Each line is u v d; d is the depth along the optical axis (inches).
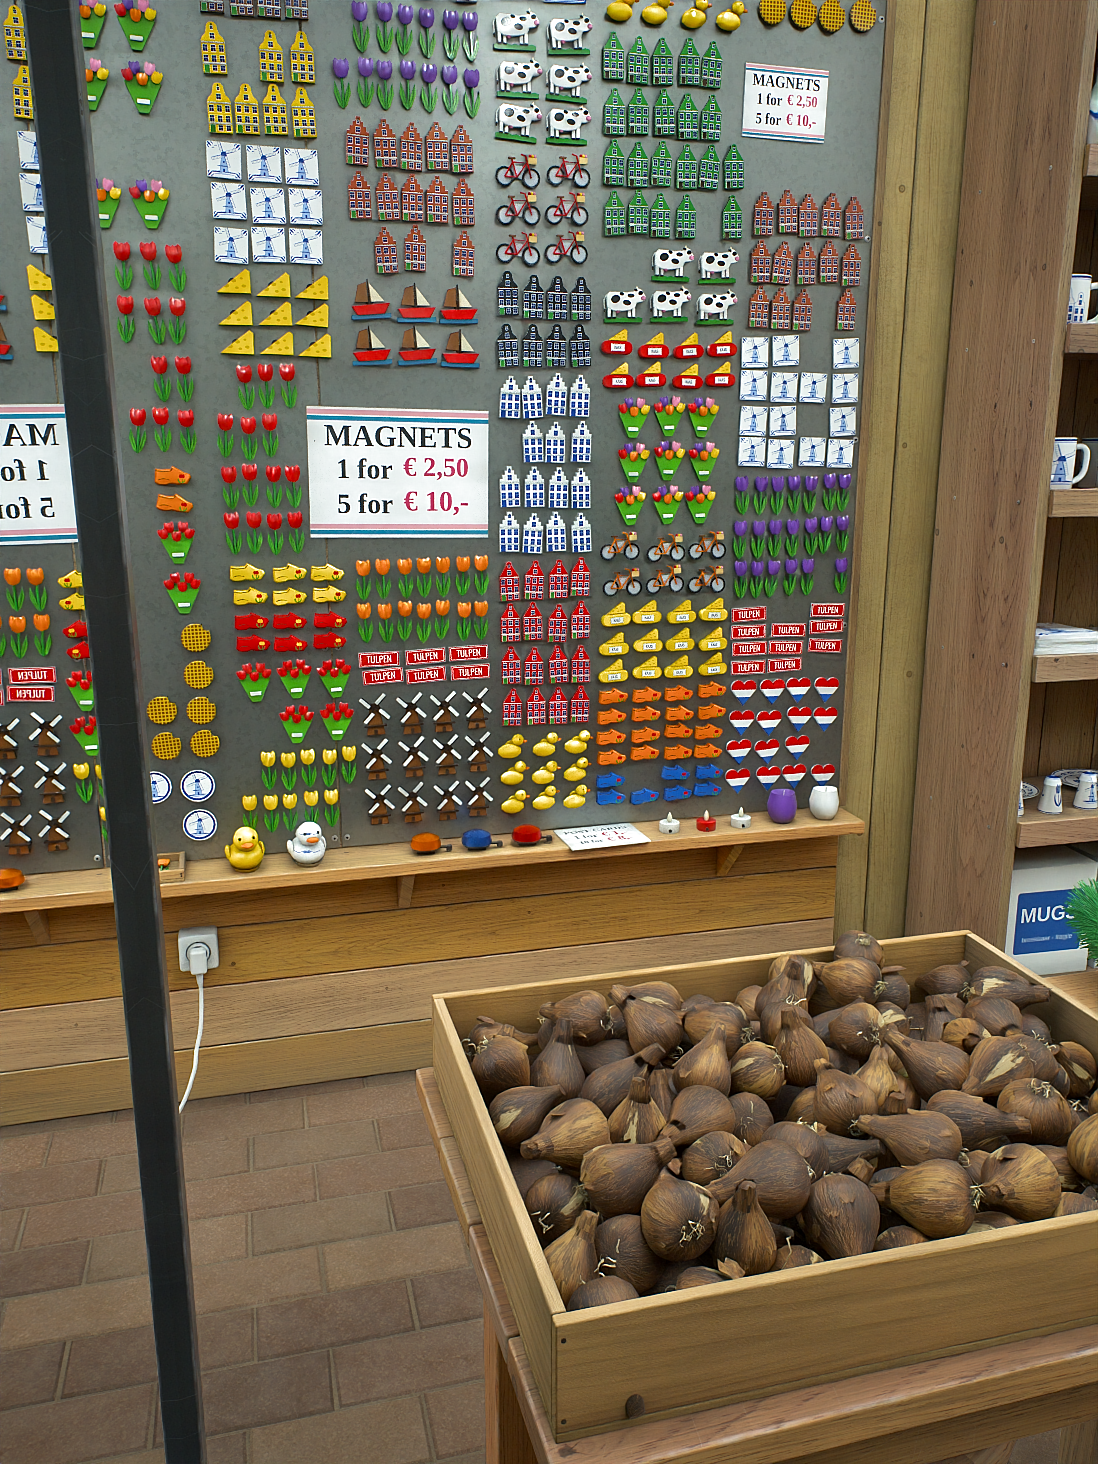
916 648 91.25
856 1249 27.92
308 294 73.26
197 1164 76.37
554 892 87.18
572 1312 24.97
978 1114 31.82
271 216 71.93
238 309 72.45
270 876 77.53
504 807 84.42
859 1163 30.21
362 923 83.92
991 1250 27.31
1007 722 81.64
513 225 75.85
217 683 77.79
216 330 72.86
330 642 78.53
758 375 82.00
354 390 75.71
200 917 80.84
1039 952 88.19
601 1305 25.19
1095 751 96.64
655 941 90.29
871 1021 36.48
